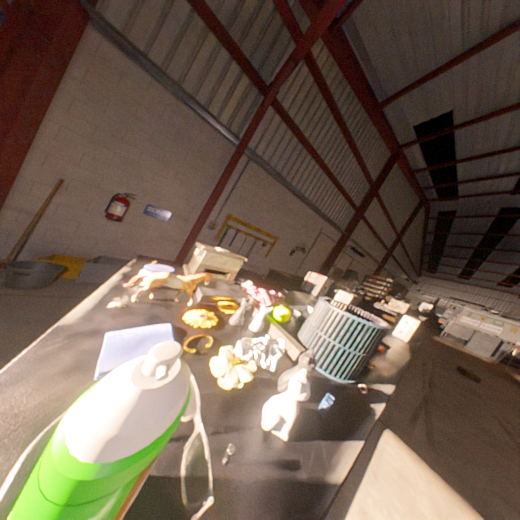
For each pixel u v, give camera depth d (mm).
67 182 1538
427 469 854
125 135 1633
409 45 2409
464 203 7609
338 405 282
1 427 137
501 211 7117
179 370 95
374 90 3152
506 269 10078
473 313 5646
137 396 75
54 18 1160
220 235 2621
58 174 1491
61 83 1327
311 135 2912
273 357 349
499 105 3046
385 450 883
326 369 379
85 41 1317
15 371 178
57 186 1491
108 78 1447
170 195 2037
